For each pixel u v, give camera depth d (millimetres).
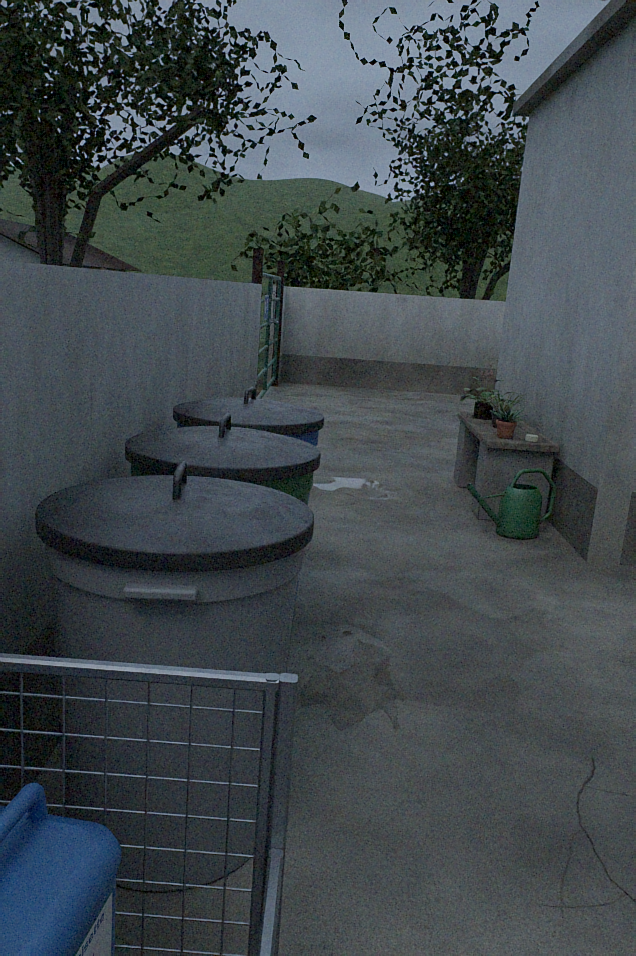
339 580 3213
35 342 1622
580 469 3847
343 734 2100
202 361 3733
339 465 5334
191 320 3367
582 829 1789
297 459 2041
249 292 5527
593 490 3642
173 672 1082
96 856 1013
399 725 2163
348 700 2276
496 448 4113
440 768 1980
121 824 1477
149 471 2002
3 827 965
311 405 7998
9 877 963
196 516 1409
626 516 3605
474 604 3061
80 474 1986
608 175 3772
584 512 3743
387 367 9685
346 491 4652
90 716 1442
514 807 1849
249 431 2230
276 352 9113
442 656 2597
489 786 1921
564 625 2921
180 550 1303
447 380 9696
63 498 1519
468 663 2561
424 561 3517
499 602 3099
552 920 1520
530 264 5161
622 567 3628
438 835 1734
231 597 1367
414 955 1417
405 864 1639
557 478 4211
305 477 2089
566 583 3366
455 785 1915
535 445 4099
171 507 1439
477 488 4308
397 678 2427
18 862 988
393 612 2928
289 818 1754
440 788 1900
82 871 985
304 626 2752
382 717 2198
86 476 2038
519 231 5553
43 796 1057
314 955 1402
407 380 9713
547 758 2058
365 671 2457
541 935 1483
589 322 3881
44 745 1870
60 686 1523
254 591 1393
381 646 2639
